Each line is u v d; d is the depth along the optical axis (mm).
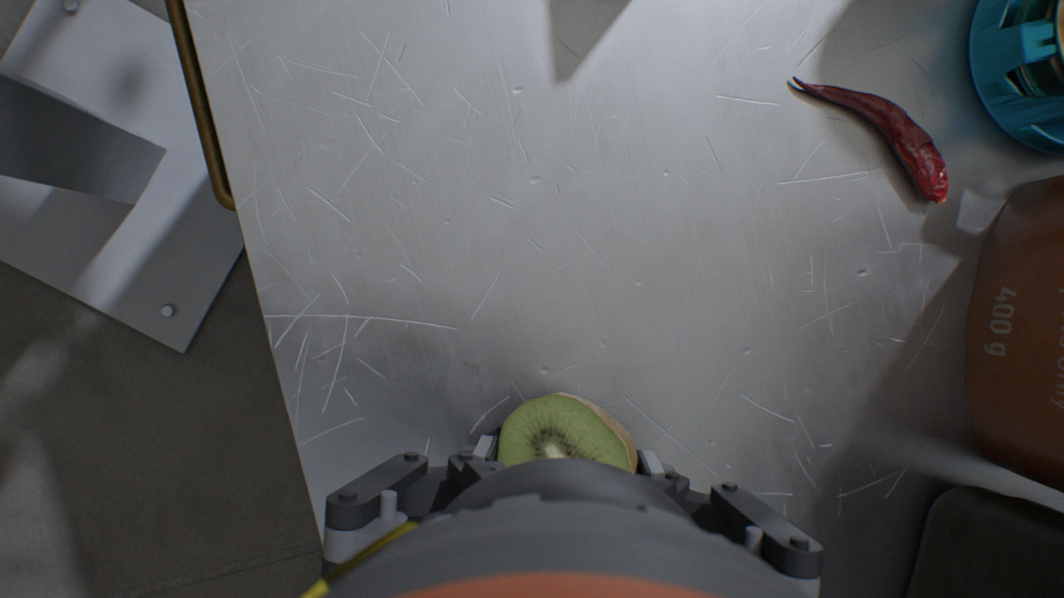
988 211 324
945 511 308
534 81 301
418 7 295
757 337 315
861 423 321
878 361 321
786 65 312
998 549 278
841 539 322
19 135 748
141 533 1120
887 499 323
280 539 1142
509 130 301
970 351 322
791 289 315
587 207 305
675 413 312
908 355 322
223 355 1124
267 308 293
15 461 1098
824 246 316
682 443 313
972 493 306
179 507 1125
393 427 300
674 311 310
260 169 291
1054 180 308
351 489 209
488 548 75
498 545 76
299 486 1143
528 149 302
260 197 292
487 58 299
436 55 297
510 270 303
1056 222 289
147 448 1117
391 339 299
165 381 1117
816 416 319
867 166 317
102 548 1115
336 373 297
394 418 300
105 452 1111
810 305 317
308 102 292
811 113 314
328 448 298
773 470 317
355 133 295
